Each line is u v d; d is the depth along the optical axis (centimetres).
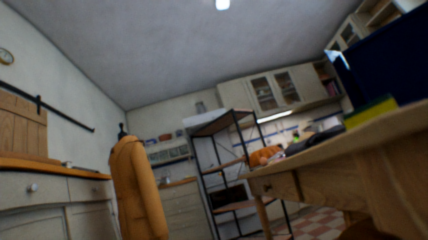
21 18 121.1
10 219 55.3
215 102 340.1
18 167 57.6
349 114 27.4
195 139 320.3
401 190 19.5
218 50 254.0
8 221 54.7
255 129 323.4
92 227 97.2
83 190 97.9
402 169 20.2
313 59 341.2
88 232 91.6
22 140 100.7
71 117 171.0
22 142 100.3
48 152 125.8
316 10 211.2
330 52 53.5
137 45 203.7
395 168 20.3
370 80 48.9
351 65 52.6
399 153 20.8
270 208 233.6
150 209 89.1
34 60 127.2
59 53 164.9
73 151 161.1
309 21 231.2
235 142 319.0
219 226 229.8
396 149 21.0
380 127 16.5
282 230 206.1
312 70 316.1
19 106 103.7
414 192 19.4
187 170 309.1
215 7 182.7
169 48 224.8
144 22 176.5
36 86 125.8
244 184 242.6
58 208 77.7
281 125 324.0
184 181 245.4
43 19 129.7
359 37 205.3
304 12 212.5
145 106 342.6
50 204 71.1
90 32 162.9
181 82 305.9
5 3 112.8
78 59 189.1
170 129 329.5
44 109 131.6
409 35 41.5
